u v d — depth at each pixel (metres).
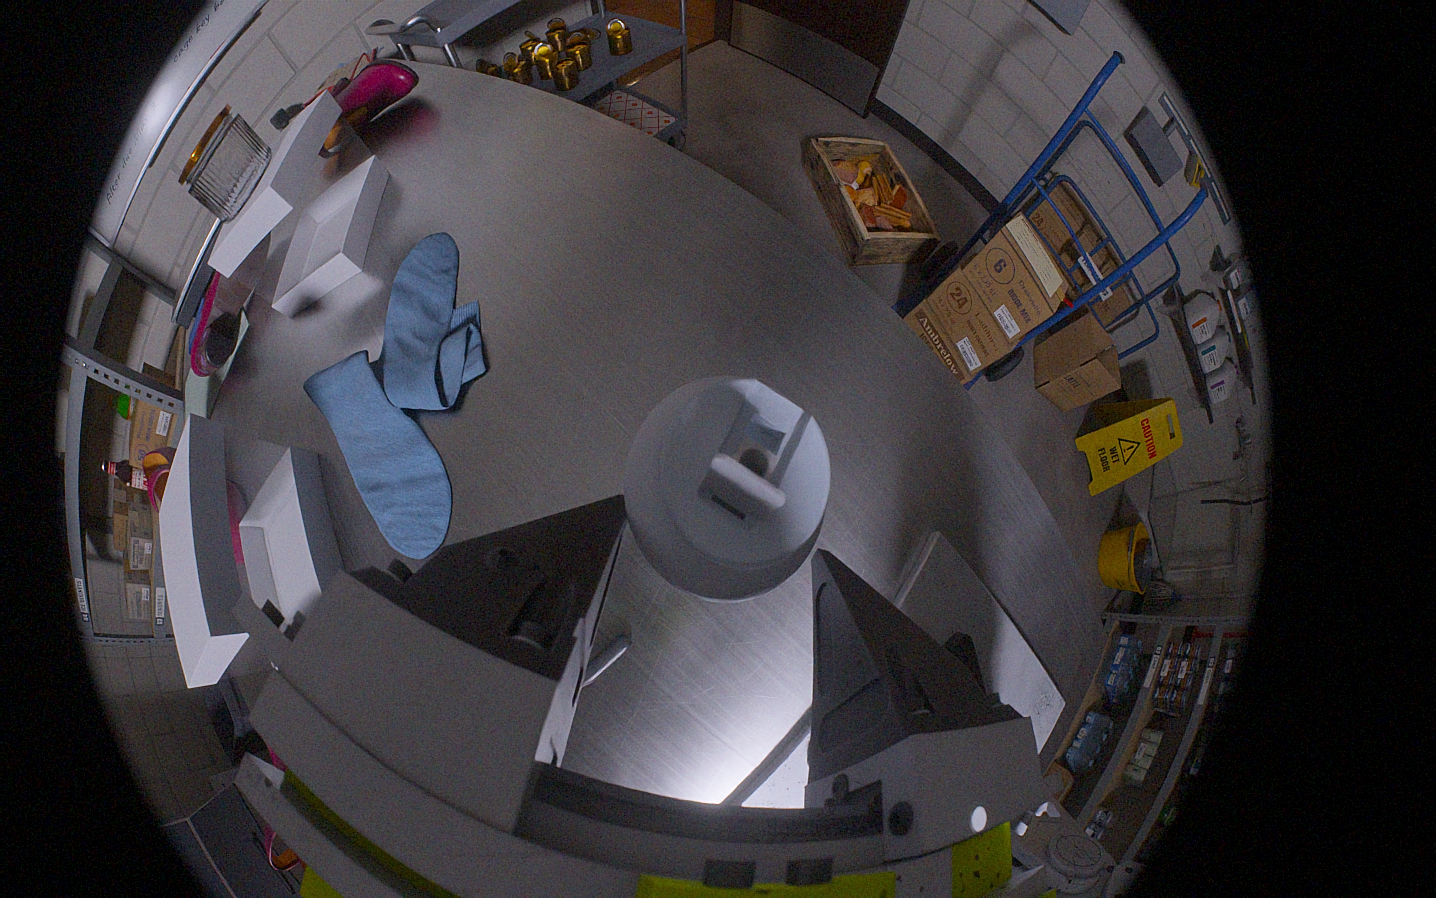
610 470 0.217
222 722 0.485
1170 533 0.646
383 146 0.299
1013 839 0.058
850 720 0.063
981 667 0.172
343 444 0.227
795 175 1.295
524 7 0.721
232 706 0.469
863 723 0.059
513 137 0.273
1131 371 0.861
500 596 0.058
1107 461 0.869
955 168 1.241
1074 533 0.976
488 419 0.226
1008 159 0.942
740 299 0.230
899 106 1.222
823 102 1.392
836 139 1.131
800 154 1.318
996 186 1.108
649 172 0.253
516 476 0.219
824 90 1.382
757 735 0.186
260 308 0.275
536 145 0.268
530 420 0.224
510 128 0.277
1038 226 0.982
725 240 0.239
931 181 1.287
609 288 0.236
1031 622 0.180
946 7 0.583
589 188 0.253
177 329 0.369
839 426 0.214
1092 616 0.170
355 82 0.246
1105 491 0.983
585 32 0.781
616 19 0.716
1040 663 0.165
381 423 0.218
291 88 0.344
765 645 0.196
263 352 0.260
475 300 0.242
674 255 0.238
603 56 0.831
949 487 0.203
